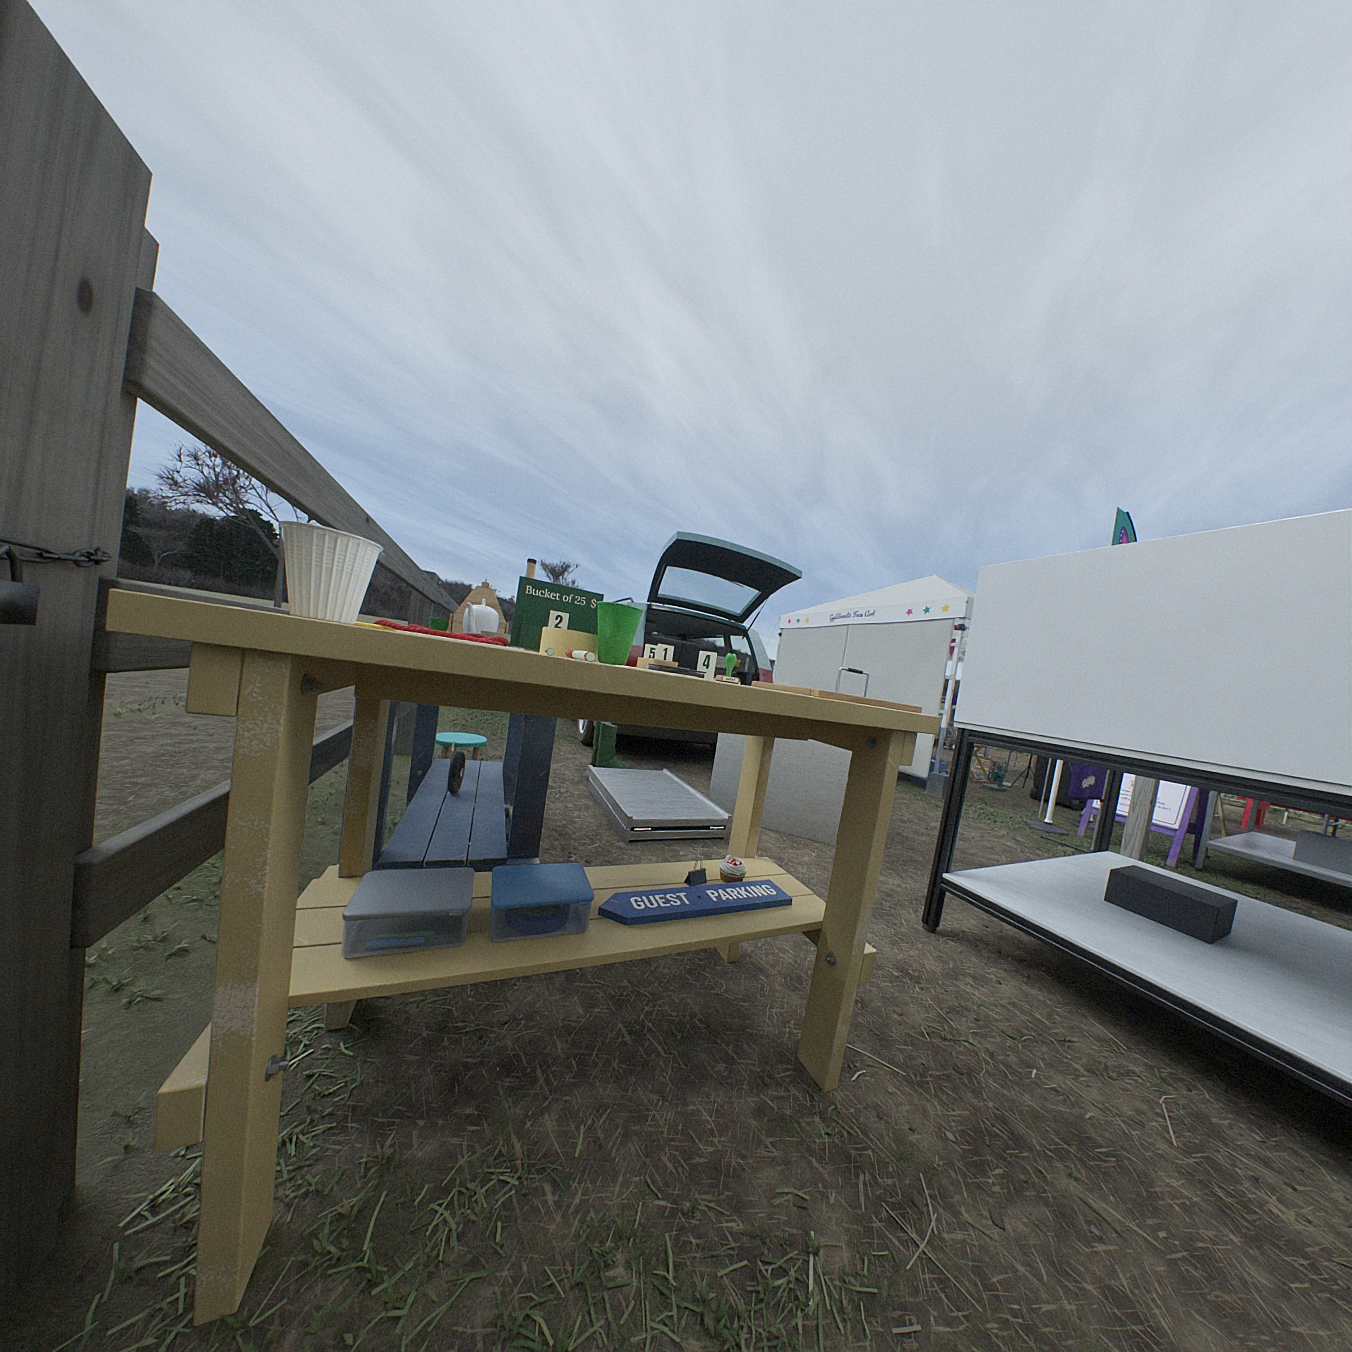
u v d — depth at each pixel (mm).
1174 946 1176
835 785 2299
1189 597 1009
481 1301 481
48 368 353
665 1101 763
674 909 826
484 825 1342
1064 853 2762
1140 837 2324
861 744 858
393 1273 491
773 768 2407
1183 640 1011
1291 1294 587
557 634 735
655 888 928
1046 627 1285
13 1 285
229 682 389
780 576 3685
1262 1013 908
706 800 2355
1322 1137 861
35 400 347
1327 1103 955
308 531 470
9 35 287
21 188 311
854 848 841
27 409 342
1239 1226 671
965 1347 499
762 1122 751
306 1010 820
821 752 2325
